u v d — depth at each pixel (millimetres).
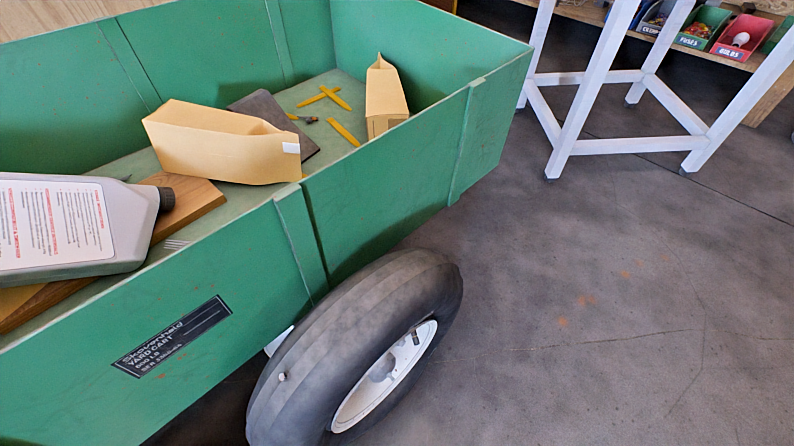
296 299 465
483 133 582
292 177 665
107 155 688
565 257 897
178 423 672
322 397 389
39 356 257
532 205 1012
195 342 371
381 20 741
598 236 938
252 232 337
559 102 1347
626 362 730
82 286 524
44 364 263
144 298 293
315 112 823
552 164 1018
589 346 752
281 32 790
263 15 744
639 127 1239
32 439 295
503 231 954
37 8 812
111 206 502
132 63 631
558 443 641
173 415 419
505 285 849
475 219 982
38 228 436
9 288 468
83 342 276
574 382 707
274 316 451
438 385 707
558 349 749
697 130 1018
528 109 1320
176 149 610
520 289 841
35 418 285
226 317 383
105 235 483
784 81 1109
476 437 649
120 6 910
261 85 831
